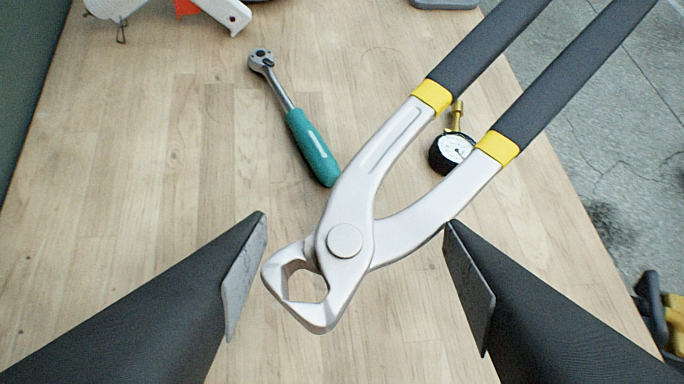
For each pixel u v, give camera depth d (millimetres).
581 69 172
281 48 638
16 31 503
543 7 190
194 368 83
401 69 639
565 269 478
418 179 527
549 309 90
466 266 117
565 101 167
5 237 432
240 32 649
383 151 155
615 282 475
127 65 585
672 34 2376
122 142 512
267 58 574
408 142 157
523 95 168
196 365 84
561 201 531
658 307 974
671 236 1601
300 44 648
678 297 1079
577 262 484
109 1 552
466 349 417
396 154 154
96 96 549
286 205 487
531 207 521
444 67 170
